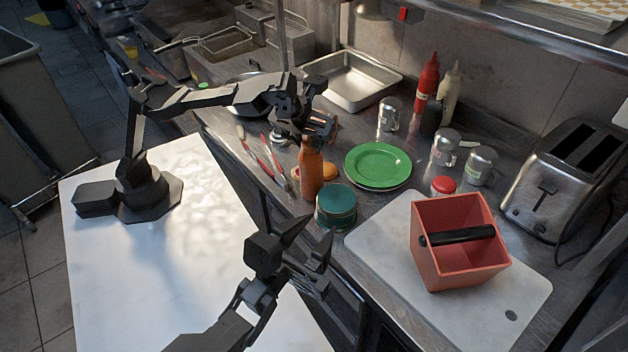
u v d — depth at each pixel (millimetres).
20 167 1756
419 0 744
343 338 1030
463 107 1133
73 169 1987
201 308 797
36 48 1596
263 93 639
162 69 2002
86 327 772
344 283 814
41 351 1469
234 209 1009
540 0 610
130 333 760
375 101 1231
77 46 3700
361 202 909
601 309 711
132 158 906
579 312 1056
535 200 769
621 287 744
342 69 1430
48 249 1841
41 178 1867
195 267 874
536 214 782
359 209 892
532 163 746
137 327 769
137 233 955
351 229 847
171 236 945
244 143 1053
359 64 1389
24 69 1603
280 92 626
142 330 764
